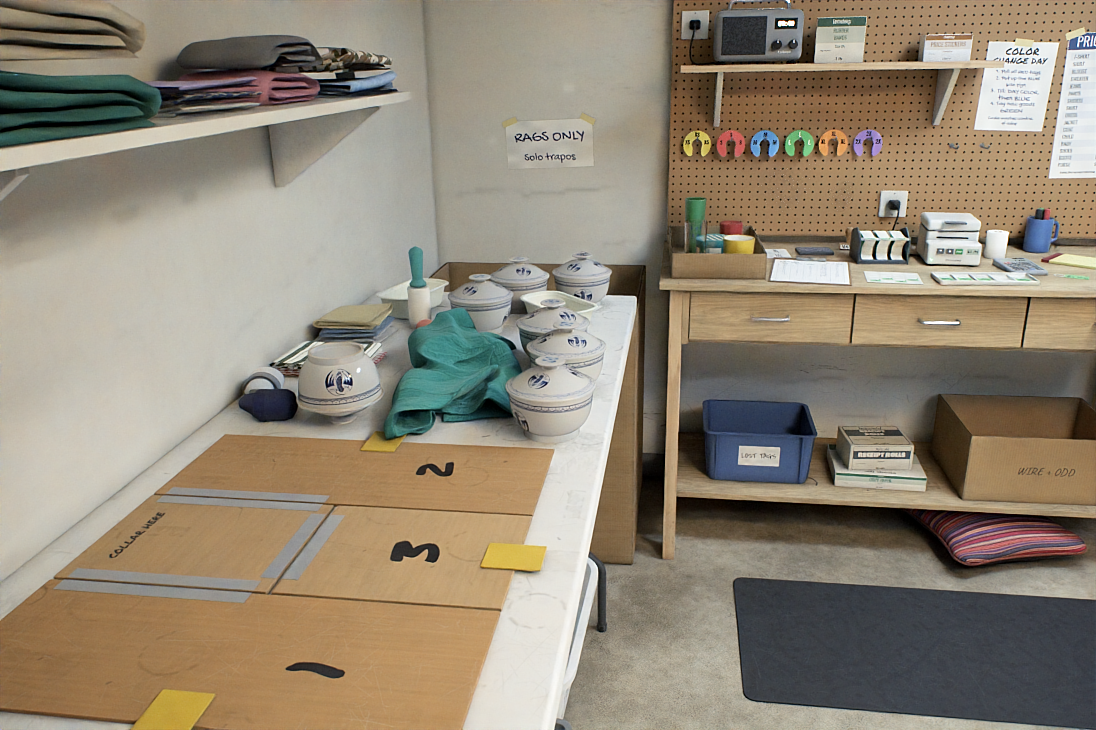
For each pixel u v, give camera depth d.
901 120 2.807
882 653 2.378
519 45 2.949
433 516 1.293
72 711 0.918
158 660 0.994
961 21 2.690
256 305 1.855
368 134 2.482
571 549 1.212
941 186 2.856
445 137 3.086
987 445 2.698
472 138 3.074
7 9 0.811
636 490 2.897
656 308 3.181
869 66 2.587
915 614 2.539
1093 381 3.044
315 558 1.191
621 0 2.857
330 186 2.225
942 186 2.855
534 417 1.507
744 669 2.327
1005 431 3.041
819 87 2.810
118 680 0.963
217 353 1.704
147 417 1.485
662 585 2.709
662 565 2.815
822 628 2.486
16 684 0.959
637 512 2.999
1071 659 2.341
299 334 2.071
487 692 0.943
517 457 1.478
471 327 1.988
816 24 2.751
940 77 2.716
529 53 2.952
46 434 1.247
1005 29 2.680
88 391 1.333
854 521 3.055
